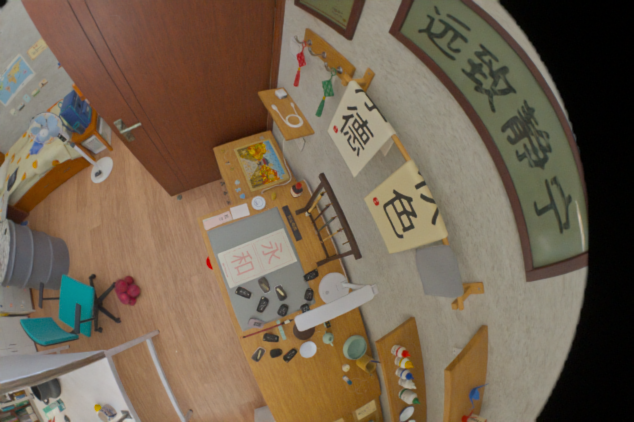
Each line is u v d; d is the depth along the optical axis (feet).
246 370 5.053
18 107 3.921
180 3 1.352
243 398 4.852
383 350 1.690
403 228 1.355
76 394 2.498
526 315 0.376
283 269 3.210
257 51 2.485
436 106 0.844
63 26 0.775
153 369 5.010
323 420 2.620
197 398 4.834
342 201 2.716
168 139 3.819
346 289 3.073
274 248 3.278
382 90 1.244
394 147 1.439
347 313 3.050
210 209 6.023
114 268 5.660
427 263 1.152
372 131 1.298
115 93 2.271
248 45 2.336
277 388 2.801
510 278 0.570
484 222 0.774
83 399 2.488
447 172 0.996
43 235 4.744
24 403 2.441
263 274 3.195
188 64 2.372
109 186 6.267
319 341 2.965
